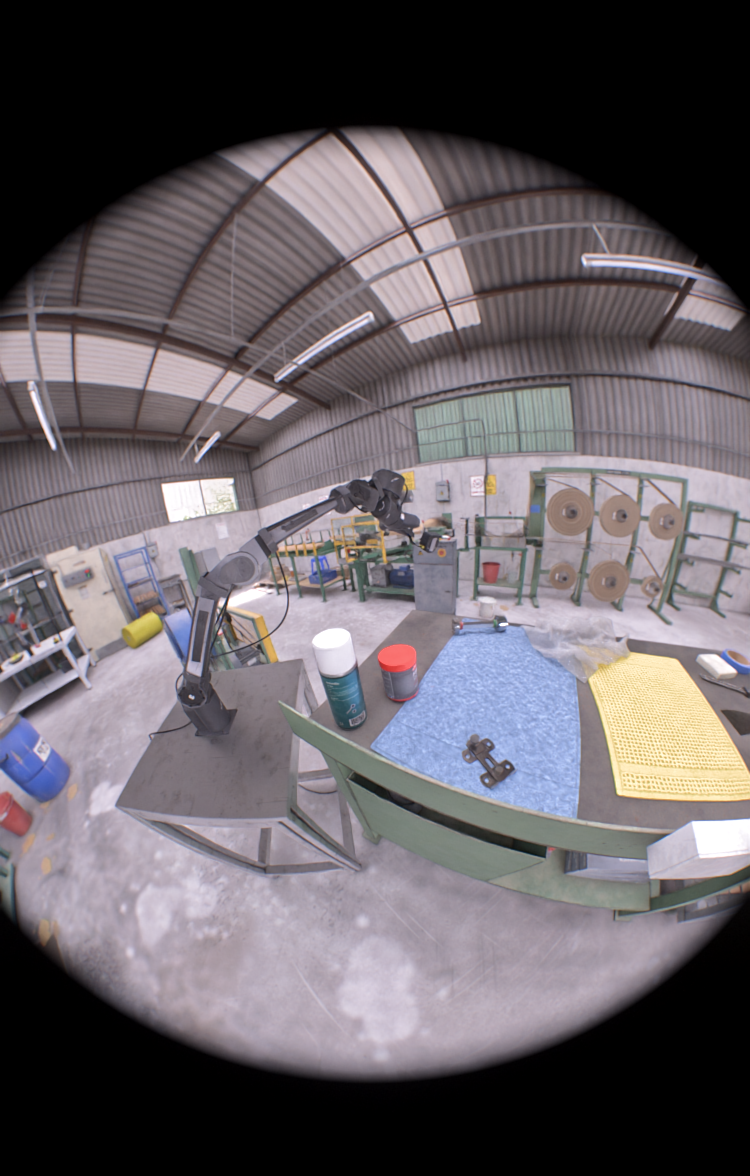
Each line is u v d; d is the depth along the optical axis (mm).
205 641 356
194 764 323
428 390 2619
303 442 4143
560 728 289
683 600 1659
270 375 2361
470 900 404
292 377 2614
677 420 974
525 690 388
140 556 3503
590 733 262
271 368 2321
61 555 1676
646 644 394
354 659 343
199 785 284
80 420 1498
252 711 467
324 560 5207
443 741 327
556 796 196
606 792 171
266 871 480
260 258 653
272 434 4490
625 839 87
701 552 1324
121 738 1086
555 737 277
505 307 1198
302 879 528
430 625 705
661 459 1327
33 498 1444
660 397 988
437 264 838
